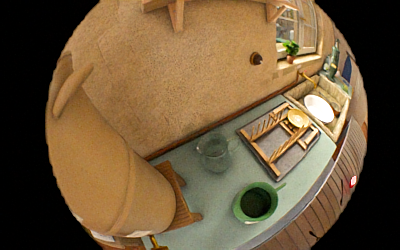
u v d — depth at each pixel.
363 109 0.654
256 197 0.421
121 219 0.106
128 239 0.365
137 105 0.436
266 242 0.284
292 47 0.617
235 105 0.687
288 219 0.692
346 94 0.668
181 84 0.487
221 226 0.370
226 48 0.456
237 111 0.730
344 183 0.277
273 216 0.349
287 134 0.580
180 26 0.278
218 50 0.449
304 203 0.733
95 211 0.071
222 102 0.627
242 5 0.321
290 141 0.496
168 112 0.536
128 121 0.451
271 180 0.455
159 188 0.233
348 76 0.903
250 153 0.563
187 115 0.582
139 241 0.432
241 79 0.584
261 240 0.634
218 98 0.605
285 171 0.460
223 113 0.684
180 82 0.478
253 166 0.518
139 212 0.148
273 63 0.604
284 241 0.255
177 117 0.570
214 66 0.489
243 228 0.347
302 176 0.420
